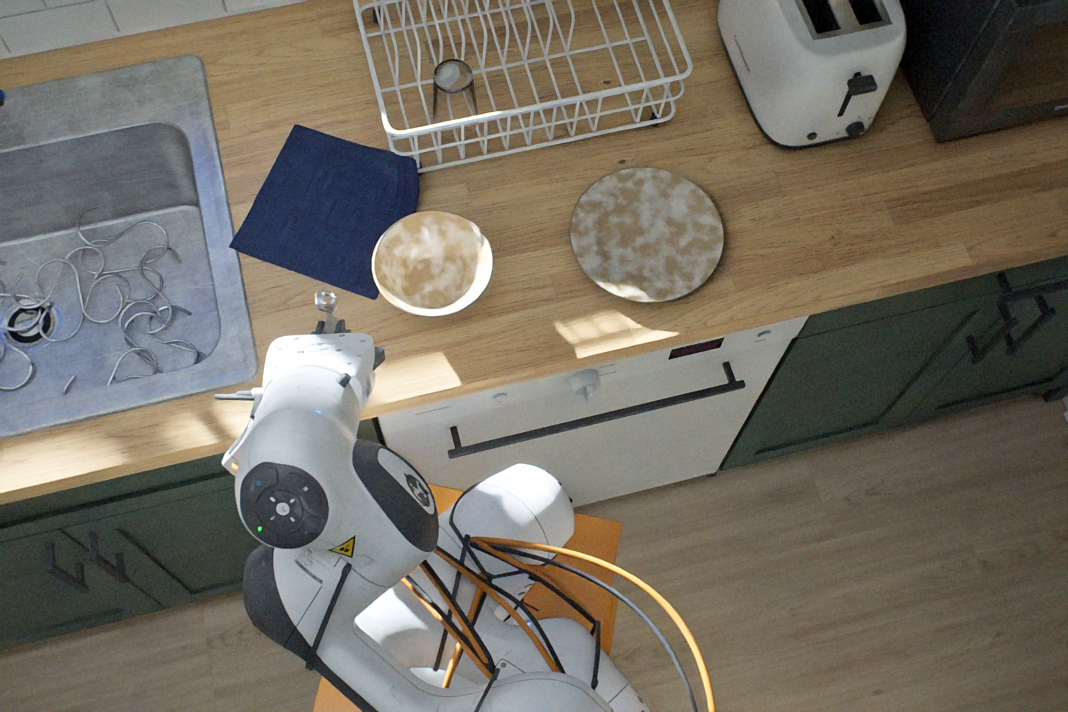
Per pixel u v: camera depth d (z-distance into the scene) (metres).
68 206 1.704
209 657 2.195
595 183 1.547
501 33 1.664
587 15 1.679
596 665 1.131
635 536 2.303
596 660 1.134
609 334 1.477
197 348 1.675
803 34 1.436
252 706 2.161
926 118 1.594
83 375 1.655
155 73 1.623
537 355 1.463
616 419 1.793
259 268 1.506
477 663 1.045
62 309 1.696
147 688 2.171
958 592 2.270
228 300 1.484
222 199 1.541
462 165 1.574
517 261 1.516
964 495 2.349
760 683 2.194
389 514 0.938
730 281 1.510
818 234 1.540
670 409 1.817
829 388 1.966
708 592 2.261
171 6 1.627
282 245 1.517
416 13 1.675
